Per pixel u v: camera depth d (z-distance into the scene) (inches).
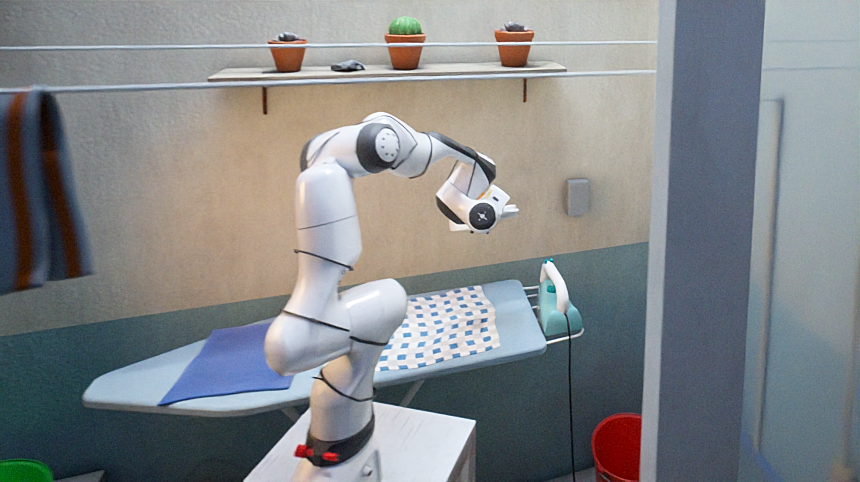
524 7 74.03
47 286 59.08
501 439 78.87
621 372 84.66
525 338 61.29
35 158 19.76
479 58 72.61
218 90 62.78
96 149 59.41
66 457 61.14
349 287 69.73
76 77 58.23
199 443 65.56
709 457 23.75
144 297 62.23
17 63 56.46
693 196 22.26
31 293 58.67
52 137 20.53
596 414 83.85
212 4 61.79
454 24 71.09
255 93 64.08
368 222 69.77
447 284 74.02
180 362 56.04
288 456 44.52
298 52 60.92
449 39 71.05
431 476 43.08
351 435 40.14
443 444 46.09
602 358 83.28
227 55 62.76
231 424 66.56
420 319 64.23
